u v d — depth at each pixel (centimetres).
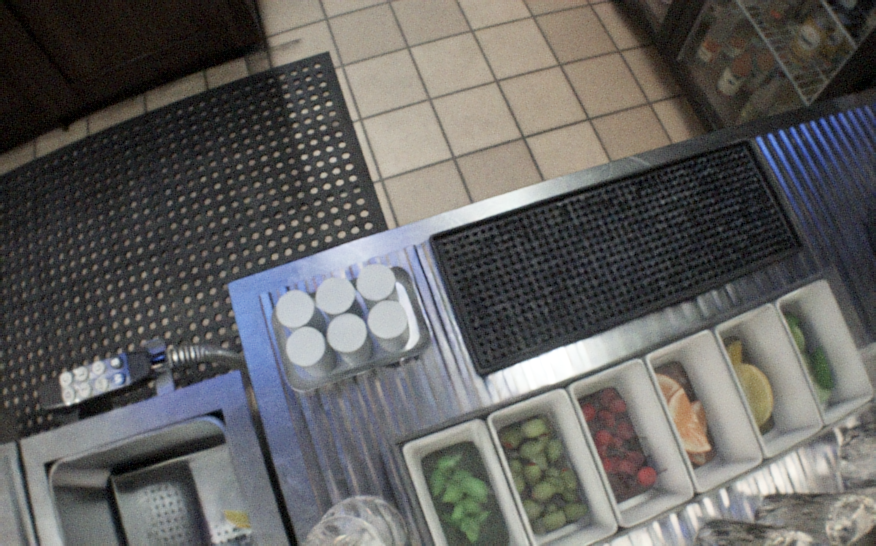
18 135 156.1
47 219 151.3
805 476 60.4
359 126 161.6
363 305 66.2
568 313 65.5
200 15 143.3
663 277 66.7
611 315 65.8
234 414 62.6
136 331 141.5
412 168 157.5
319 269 68.0
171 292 145.9
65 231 150.2
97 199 153.3
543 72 168.2
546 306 66.2
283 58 169.2
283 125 160.7
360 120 162.2
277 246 149.2
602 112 164.1
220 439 77.2
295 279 67.6
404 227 69.7
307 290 67.0
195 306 144.0
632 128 162.6
